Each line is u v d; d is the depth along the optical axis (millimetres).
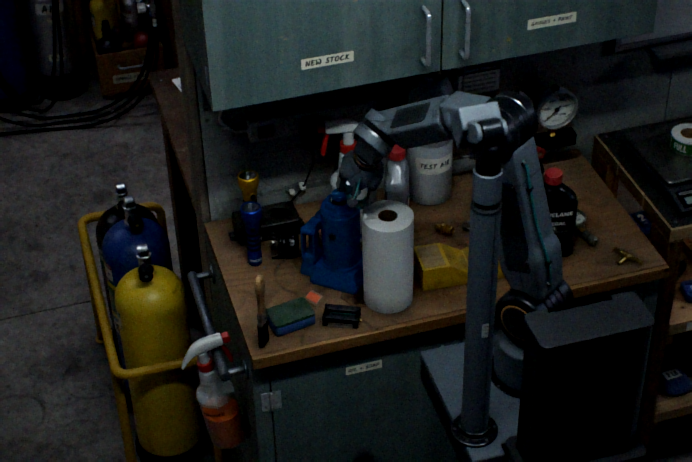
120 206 3782
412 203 3270
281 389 2971
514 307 2551
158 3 5456
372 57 2736
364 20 2678
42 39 5187
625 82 3354
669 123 3355
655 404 3472
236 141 3120
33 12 5121
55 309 4360
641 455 2502
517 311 2548
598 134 3413
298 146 3180
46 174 4954
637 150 3274
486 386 2483
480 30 2773
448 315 2948
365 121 2626
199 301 3154
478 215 2236
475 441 2553
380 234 2820
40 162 5016
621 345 2326
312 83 2731
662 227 3146
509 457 2524
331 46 2692
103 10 5237
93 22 5284
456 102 2445
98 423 3956
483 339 2403
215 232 3199
